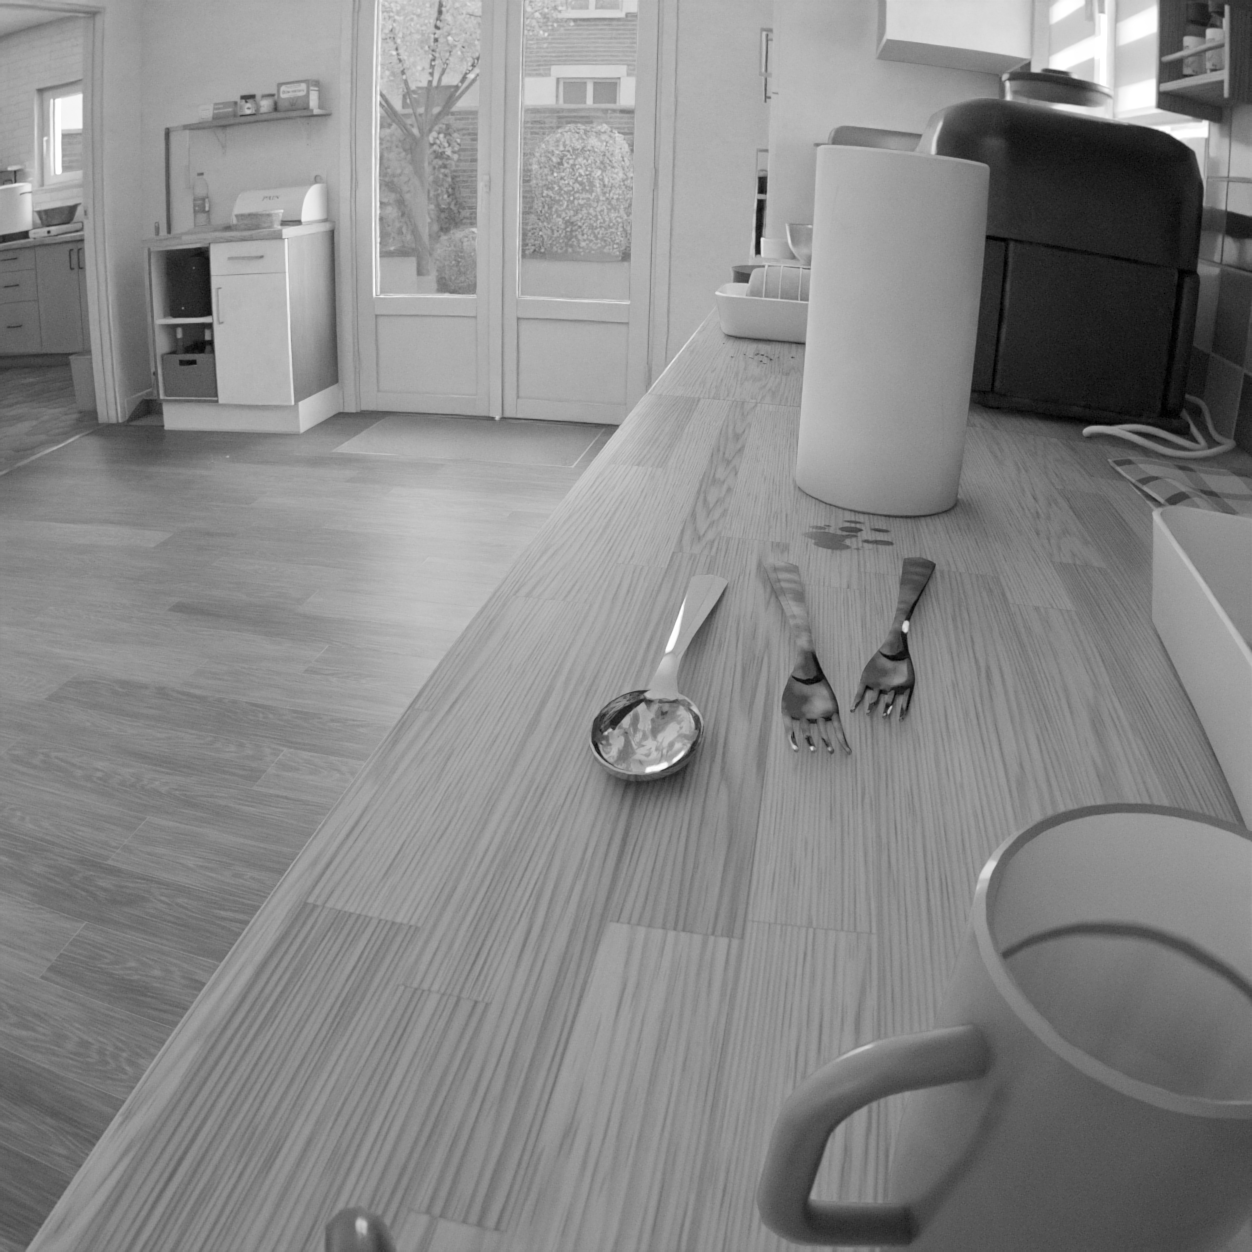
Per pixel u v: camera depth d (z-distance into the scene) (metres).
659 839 0.326
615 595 0.502
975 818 0.336
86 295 5.746
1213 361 0.961
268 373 4.079
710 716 0.399
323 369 4.356
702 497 0.646
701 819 0.337
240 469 3.758
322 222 4.115
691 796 0.349
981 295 0.865
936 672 0.436
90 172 3.970
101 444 4.150
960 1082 0.148
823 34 2.254
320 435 4.206
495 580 2.813
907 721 0.397
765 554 0.558
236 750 1.984
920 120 2.298
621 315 4.173
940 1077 0.139
